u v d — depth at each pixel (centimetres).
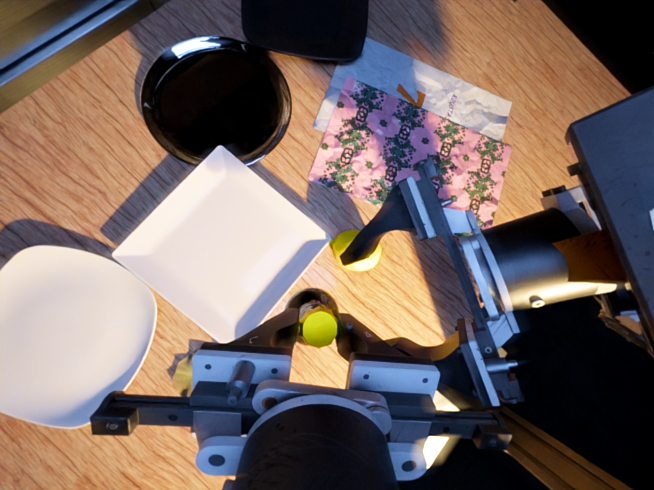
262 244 48.6
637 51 174.6
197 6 53.2
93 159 47.2
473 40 62.1
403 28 59.7
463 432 12.1
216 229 47.8
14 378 41.2
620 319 25.4
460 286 54.6
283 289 46.9
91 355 42.9
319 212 52.0
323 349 49.2
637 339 26.5
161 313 46.0
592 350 144.5
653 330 9.7
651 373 148.3
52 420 40.4
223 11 53.9
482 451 129.5
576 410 139.1
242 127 51.7
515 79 62.5
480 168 58.1
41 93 47.2
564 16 168.9
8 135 45.7
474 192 57.3
